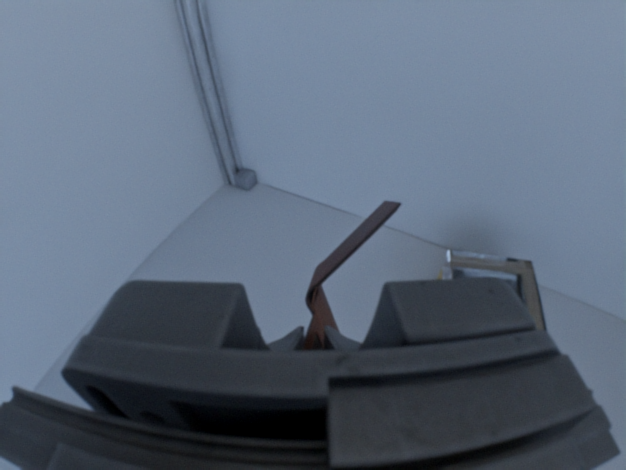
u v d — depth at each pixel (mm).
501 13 241
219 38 459
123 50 362
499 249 476
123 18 333
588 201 322
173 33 425
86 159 385
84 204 408
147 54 403
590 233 348
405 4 291
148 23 374
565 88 254
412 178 481
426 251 543
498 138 352
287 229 602
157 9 374
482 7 248
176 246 589
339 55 389
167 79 462
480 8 250
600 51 200
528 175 359
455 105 356
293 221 615
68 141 346
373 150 483
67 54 287
